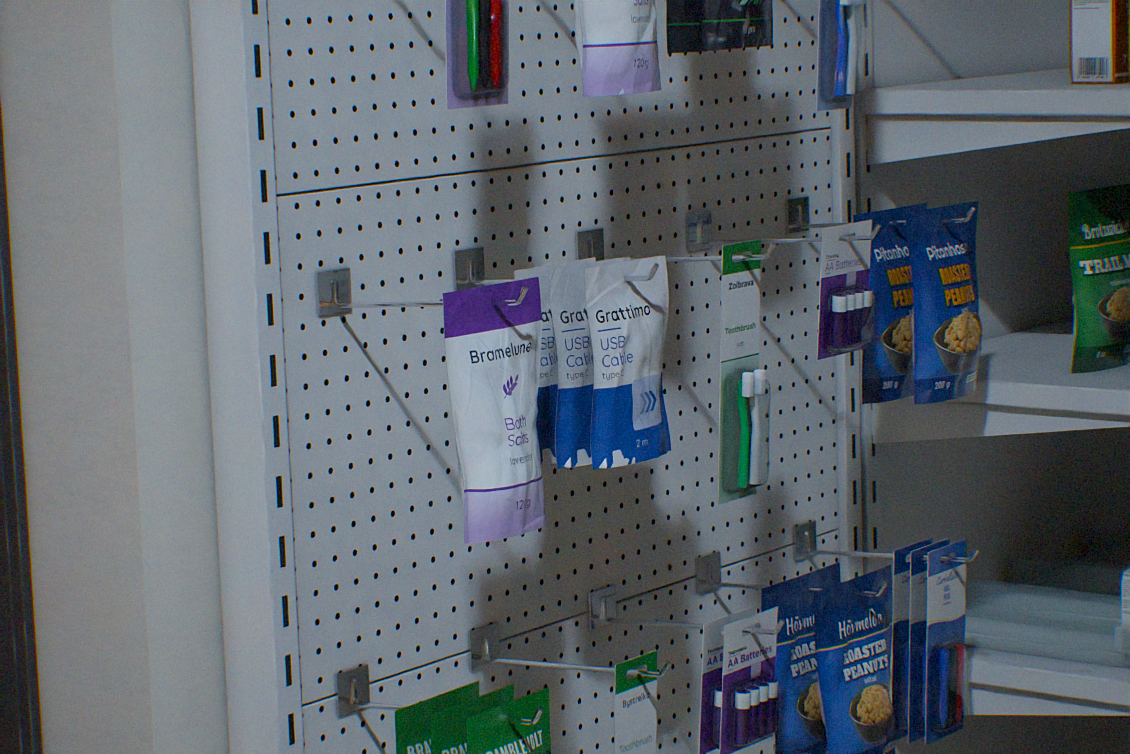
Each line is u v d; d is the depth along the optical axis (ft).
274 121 7.355
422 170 7.835
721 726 8.224
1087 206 9.476
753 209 9.148
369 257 7.683
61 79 7.263
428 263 7.881
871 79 9.607
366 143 7.644
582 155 8.408
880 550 9.856
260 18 7.242
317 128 7.486
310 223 7.489
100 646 7.477
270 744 7.498
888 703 8.787
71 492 7.464
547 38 8.239
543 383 7.757
